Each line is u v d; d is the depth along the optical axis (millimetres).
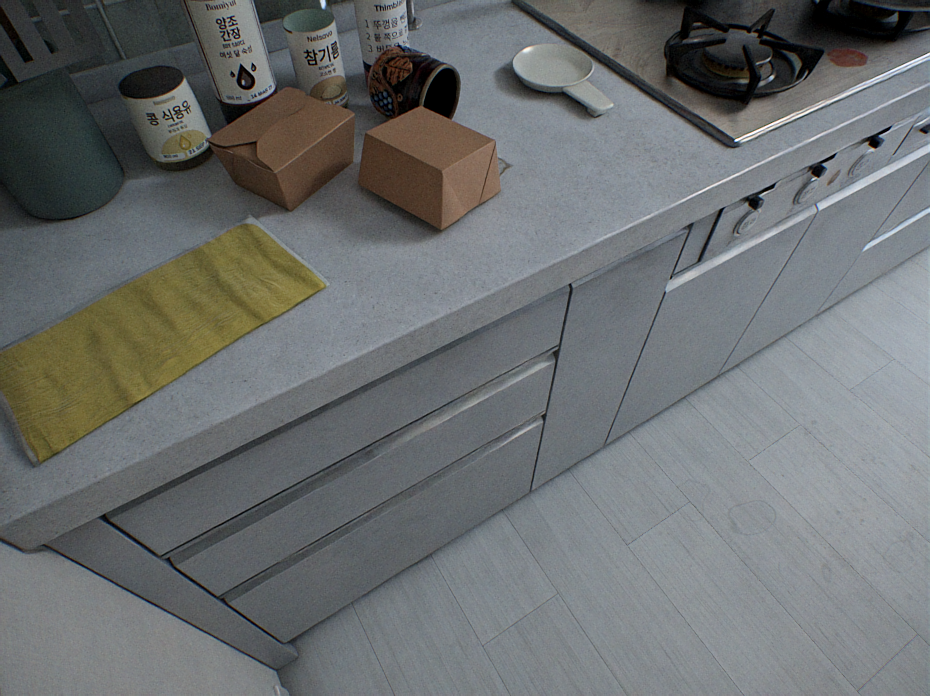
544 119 774
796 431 1449
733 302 1080
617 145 738
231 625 870
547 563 1262
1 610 423
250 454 595
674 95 791
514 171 708
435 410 746
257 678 990
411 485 869
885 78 818
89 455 485
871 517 1317
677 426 1460
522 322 707
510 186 691
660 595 1221
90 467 478
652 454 1415
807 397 1508
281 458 631
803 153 754
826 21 915
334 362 540
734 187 716
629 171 706
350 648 1166
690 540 1289
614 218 655
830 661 1145
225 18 627
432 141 624
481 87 823
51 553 531
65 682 456
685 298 938
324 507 766
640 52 862
